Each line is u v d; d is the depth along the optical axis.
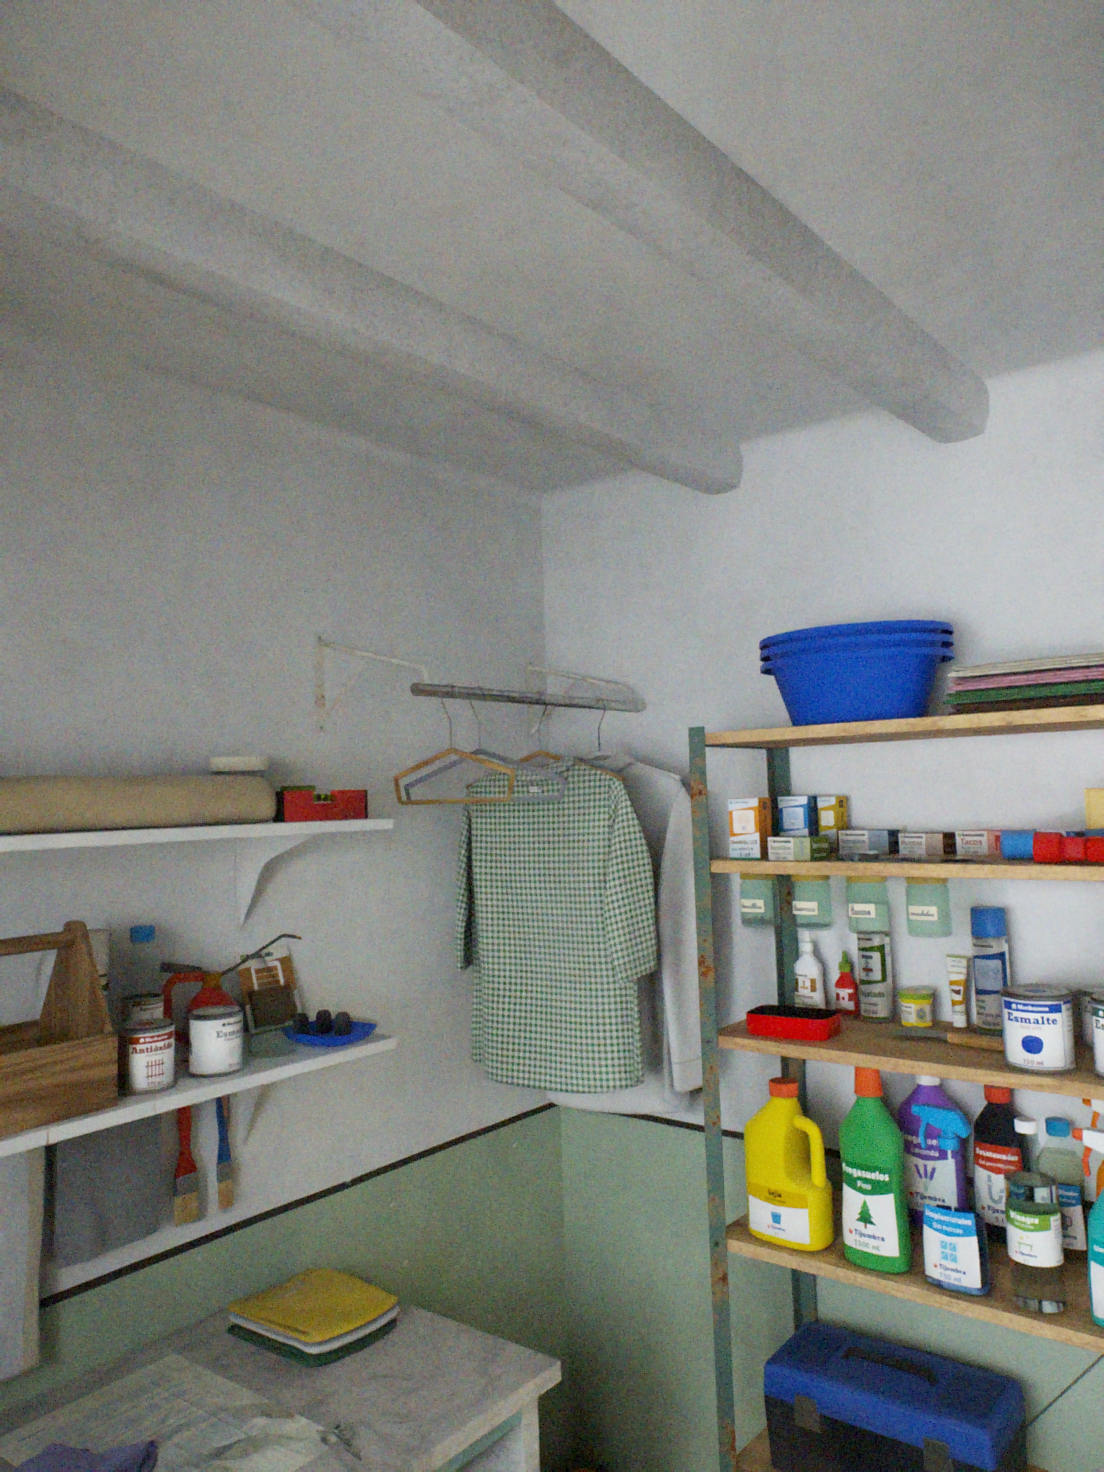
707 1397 2.487
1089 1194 2.017
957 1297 1.808
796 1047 1.985
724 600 2.517
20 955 1.748
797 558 2.408
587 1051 2.175
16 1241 1.651
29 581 1.795
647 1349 2.588
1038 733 2.090
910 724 1.872
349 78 1.206
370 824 1.952
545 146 1.168
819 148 1.363
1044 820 2.079
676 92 1.246
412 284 1.677
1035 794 2.090
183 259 1.391
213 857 2.029
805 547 2.397
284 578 2.195
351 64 1.184
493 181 1.410
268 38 1.142
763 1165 2.046
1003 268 1.696
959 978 2.114
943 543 2.211
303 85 1.216
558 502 2.826
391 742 2.393
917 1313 2.204
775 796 2.401
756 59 1.196
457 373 1.781
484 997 2.339
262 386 2.058
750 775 2.462
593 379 2.054
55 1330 1.758
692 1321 2.517
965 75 1.237
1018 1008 1.778
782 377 2.091
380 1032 2.316
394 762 2.396
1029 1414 2.074
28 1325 1.667
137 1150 1.816
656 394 2.156
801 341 1.697
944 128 1.332
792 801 2.278
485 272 1.647
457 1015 2.501
